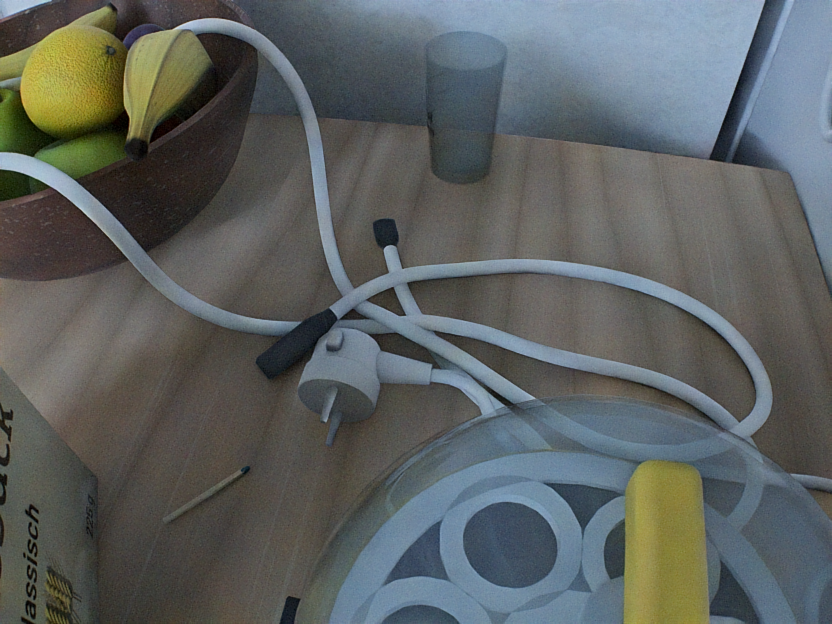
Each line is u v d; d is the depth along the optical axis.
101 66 0.299
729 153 0.552
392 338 0.336
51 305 0.354
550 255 0.373
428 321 0.323
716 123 0.455
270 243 0.383
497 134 0.452
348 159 0.435
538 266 0.358
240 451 0.294
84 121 0.314
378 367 0.292
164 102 0.267
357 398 0.282
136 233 0.310
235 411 0.308
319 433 0.300
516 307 0.348
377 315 0.325
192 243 0.384
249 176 0.425
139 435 0.300
